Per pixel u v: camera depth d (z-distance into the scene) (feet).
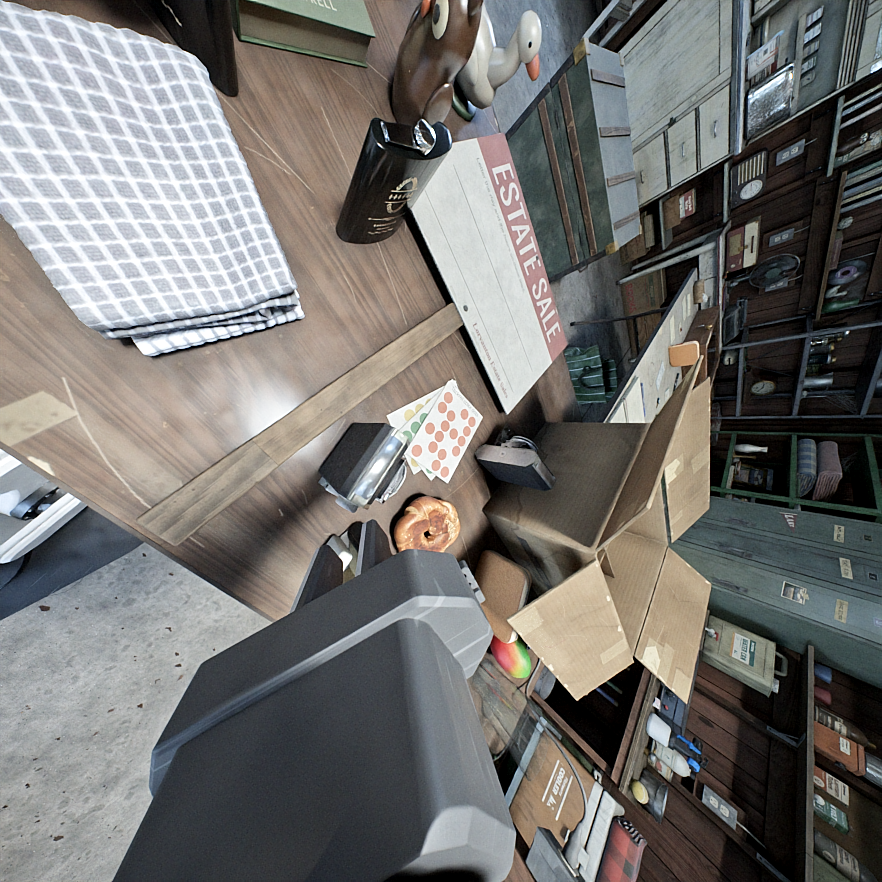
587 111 3.471
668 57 5.241
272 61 0.758
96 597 2.122
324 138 0.863
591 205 4.041
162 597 2.379
